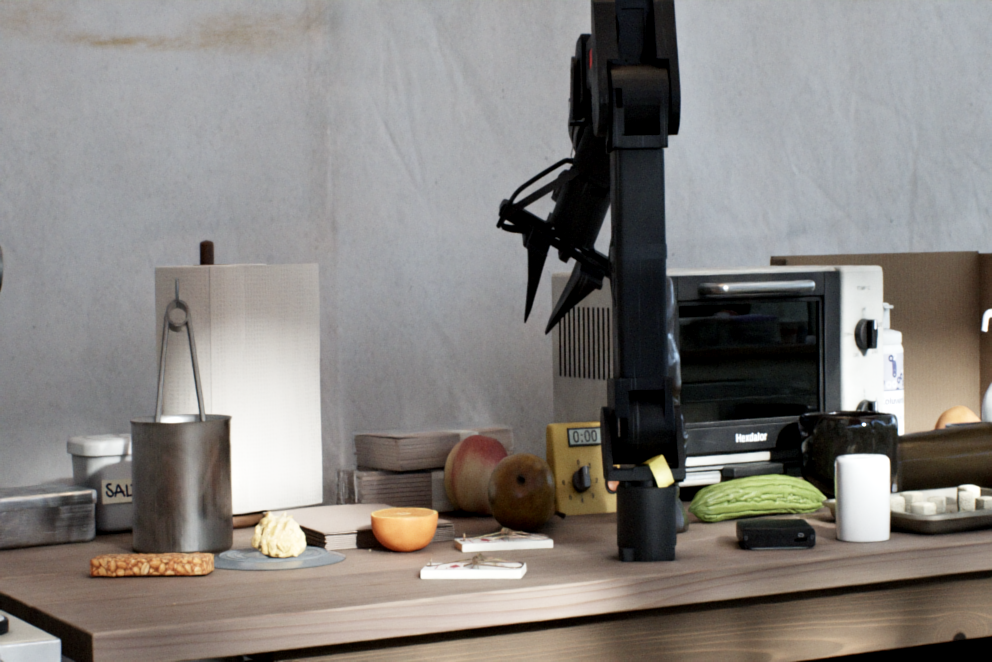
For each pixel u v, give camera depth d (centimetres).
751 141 322.6
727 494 253.2
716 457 269.1
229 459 238.5
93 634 188.6
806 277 273.5
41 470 272.1
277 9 286.7
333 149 290.6
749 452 271.4
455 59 300.9
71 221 272.5
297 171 288.5
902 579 229.5
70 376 273.1
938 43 336.9
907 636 234.1
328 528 239.9
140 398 277.4
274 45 286.8
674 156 314.5
